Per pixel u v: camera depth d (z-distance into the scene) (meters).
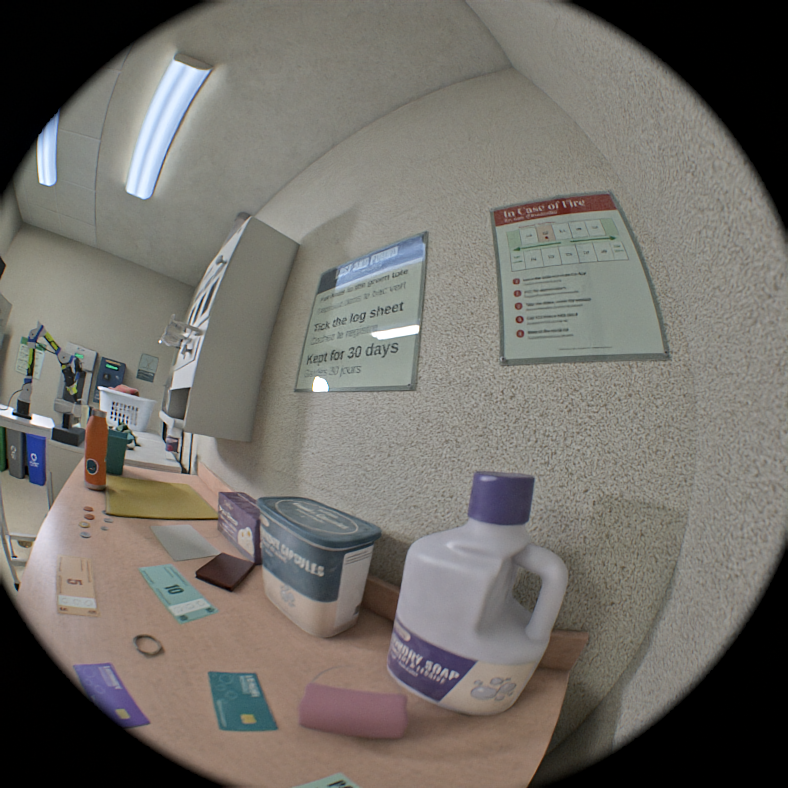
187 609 0.206
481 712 0.107
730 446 0.085
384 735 0.080
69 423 0.536
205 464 0.936
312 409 0.546
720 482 0.091
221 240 1.816
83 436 0.622
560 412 0.274
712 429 0.120
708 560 0.069
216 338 0.610
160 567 0.267
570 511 0.238
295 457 0.549
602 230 0.259
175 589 0.234
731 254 0.055
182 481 0.780
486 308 0.362
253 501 0.527
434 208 0.470
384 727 0.085
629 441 0.213
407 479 0.379
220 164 1.039
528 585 0.237
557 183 0.311
